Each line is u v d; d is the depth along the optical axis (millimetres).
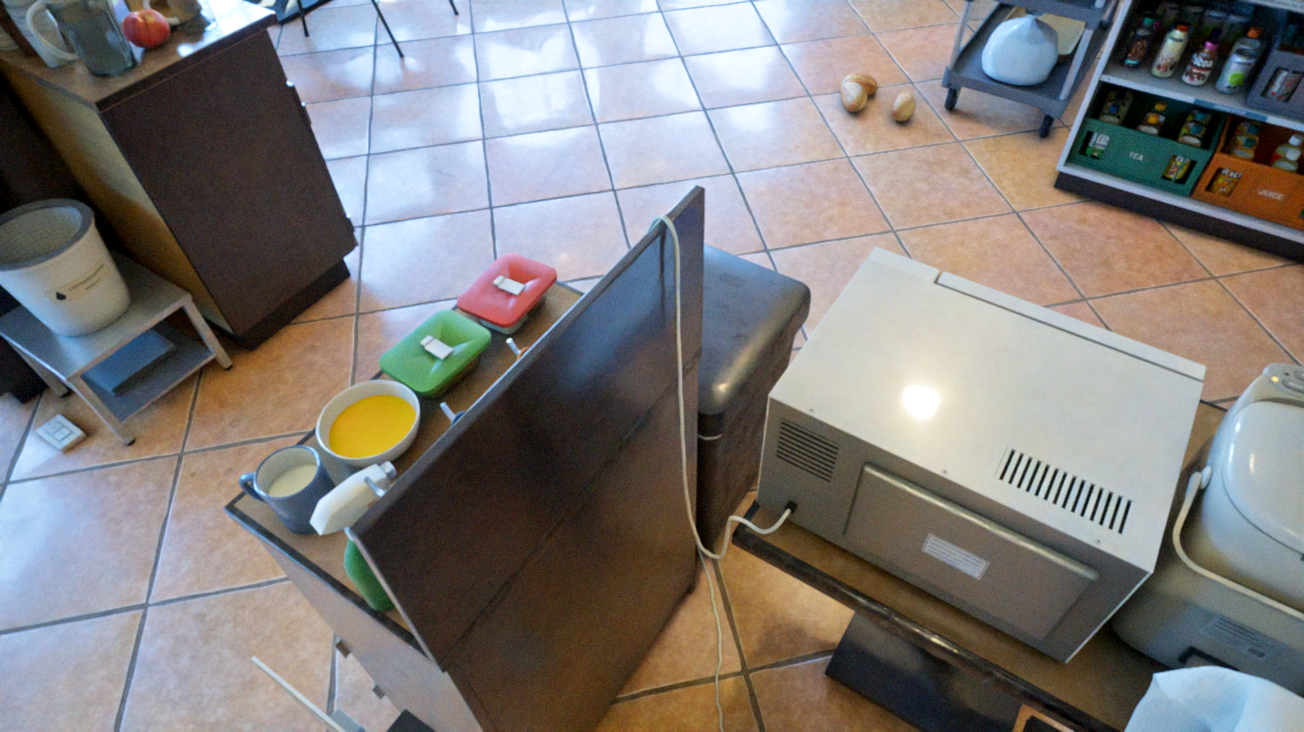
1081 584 892
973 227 2746
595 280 2613
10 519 2065
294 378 2362
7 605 1909
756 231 2757
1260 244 2621
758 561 1940
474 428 796
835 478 1044
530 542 1012
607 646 1485
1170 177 2670
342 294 2596
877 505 1008
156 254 2265
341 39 3742
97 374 2238
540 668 1234
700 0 3923
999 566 952
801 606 1863
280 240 2342
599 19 3820
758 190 2909
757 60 3527
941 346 1053
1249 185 2534
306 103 3379
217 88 2003
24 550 2005
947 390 1004
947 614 1095
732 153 3066
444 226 2814
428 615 867
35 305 1973
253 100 2097
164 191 1994
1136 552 853
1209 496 884
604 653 1487
